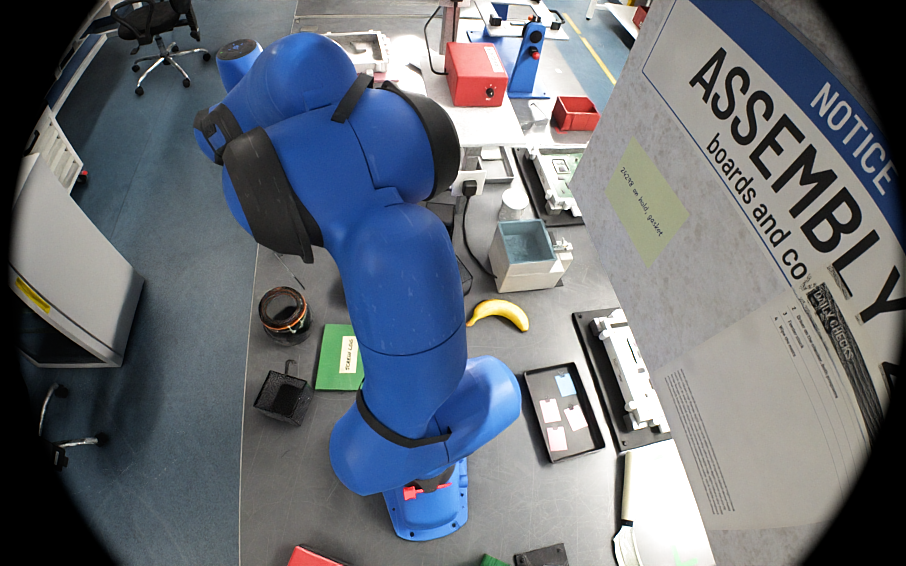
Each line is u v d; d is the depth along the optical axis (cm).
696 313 31.9
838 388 20.0
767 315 25.1
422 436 41.9
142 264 184.1
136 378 155.0
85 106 243.6
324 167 30.0
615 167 41.5
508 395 48.5
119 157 220.3
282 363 84.3
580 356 93.7
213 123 47.1
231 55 57.7
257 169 28.3
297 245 31.3
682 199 32.4
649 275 37.6
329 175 30.2
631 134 38.2
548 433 82.6
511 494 75.8
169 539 125.6
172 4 218.1
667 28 31.2
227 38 302.5
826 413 20.7
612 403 87.1
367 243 29.6
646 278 38.1
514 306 94.9
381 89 36.8
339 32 161.6
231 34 306.5
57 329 121.7
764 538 24.8
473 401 46.6
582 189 48.7
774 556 23.6
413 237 29.8
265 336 87.1
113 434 141.3
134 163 218.9
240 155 28.4
